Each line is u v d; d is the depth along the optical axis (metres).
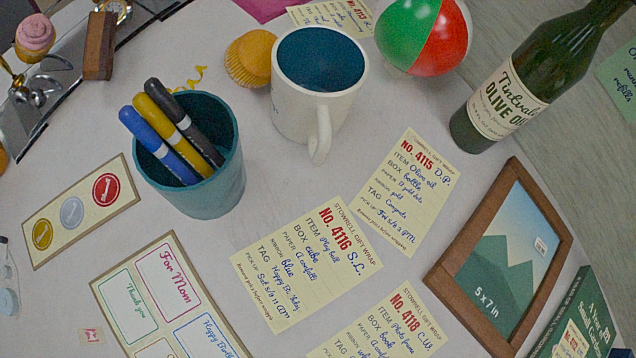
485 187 0.341
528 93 0.227
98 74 0.279
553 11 0.222
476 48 0.345
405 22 0.263
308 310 0.269
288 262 0.282
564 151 0.311
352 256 0.292
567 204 0.344
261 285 0.271
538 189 0.337
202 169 0.246
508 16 0.275
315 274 0.282
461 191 0.334
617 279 0.294
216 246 0.277
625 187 0.241
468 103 0.313
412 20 0.258
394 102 0.358
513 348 0.266
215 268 0.270
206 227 0.281
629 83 0.183
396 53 0.294
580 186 0.310
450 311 0.284
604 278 0.320
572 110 0.271
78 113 0.294
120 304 0.238
